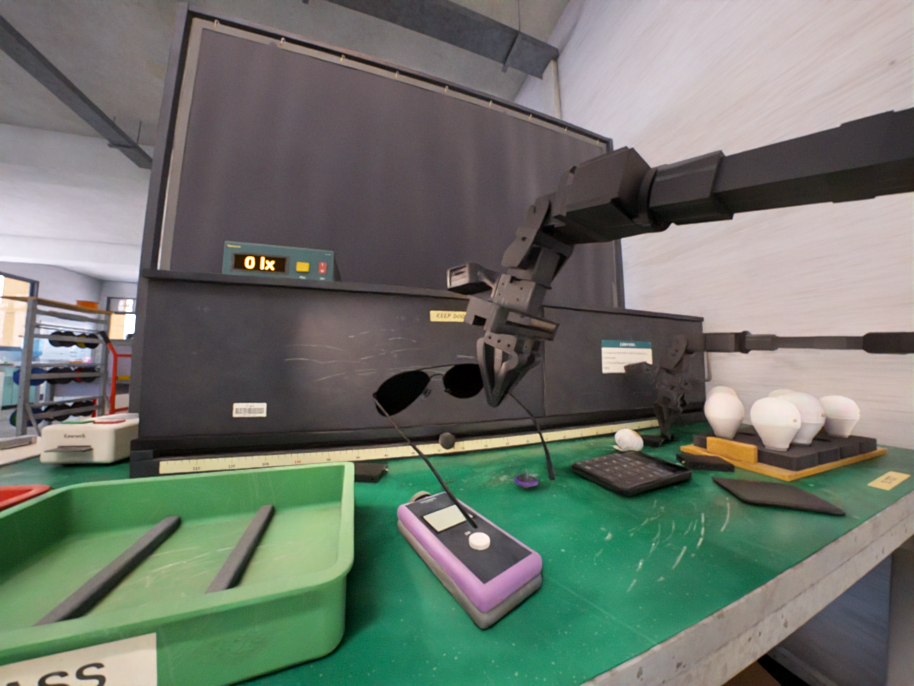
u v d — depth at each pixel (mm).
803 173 112
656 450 519
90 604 160
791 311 658
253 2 1452
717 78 804
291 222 725
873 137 95
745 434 522
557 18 1556
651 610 174
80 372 2169
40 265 5156
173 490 258
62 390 2291
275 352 446
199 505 265
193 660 121
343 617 155
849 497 307
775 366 687
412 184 844
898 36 490
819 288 610
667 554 228
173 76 641
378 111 823
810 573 212
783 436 400
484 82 1975
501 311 226
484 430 544
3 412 4095
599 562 223
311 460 441
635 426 675
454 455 515
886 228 515
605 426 642
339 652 148
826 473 379
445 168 885
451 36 1460
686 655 156
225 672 125
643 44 1044
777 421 400
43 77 1545
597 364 651
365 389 490
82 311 2231
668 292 975
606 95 1235
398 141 834
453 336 548
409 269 823
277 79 730
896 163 92
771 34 676
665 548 236
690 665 157
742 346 461
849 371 564
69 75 1766
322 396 466
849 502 296
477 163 931
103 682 108
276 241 713
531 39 1495
